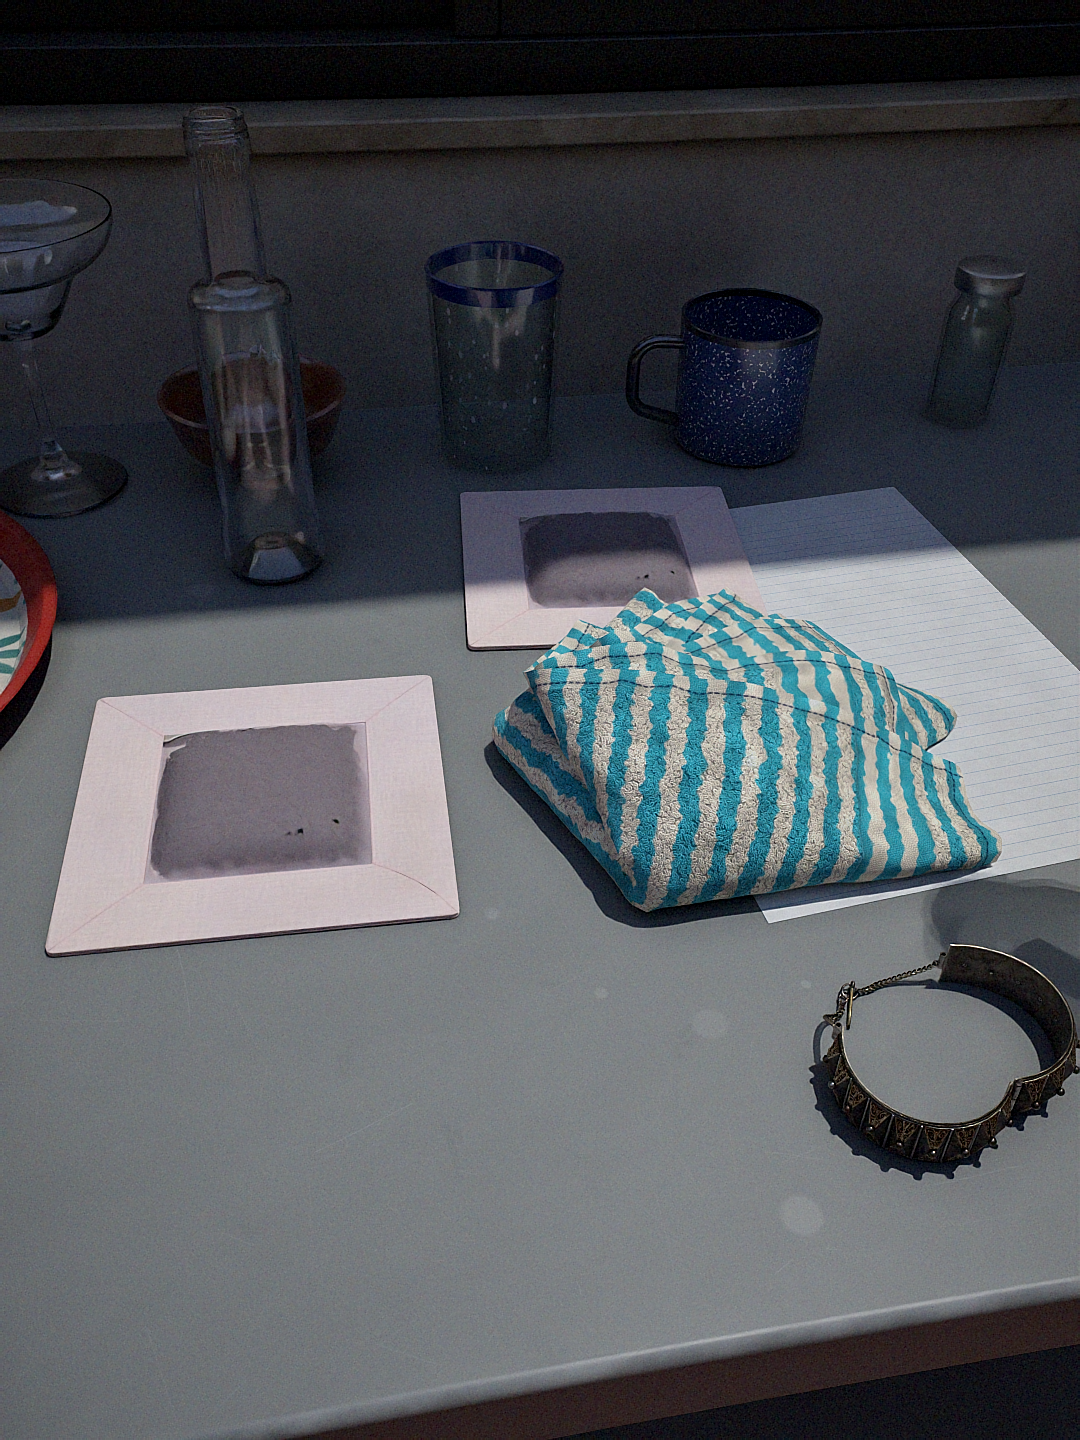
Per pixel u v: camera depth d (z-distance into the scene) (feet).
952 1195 1.321
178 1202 1.300
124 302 2.648
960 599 2.174
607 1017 1.485
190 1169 1.328
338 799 1.725
